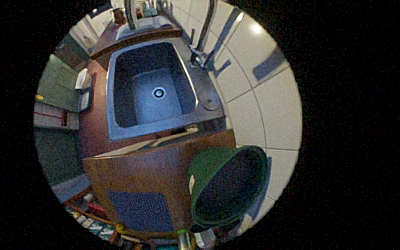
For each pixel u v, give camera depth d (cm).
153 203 20.6
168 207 20.6
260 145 13.1
